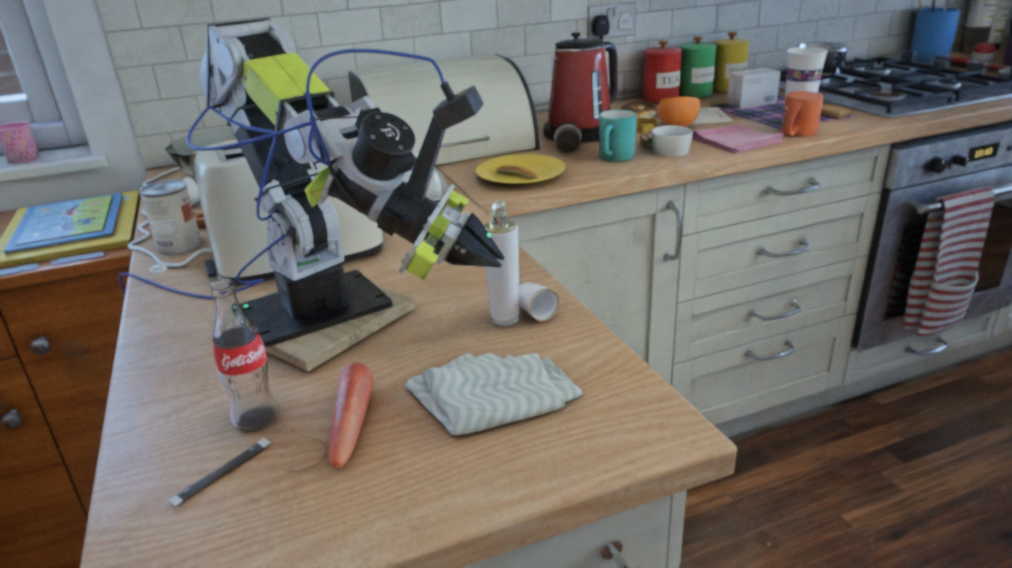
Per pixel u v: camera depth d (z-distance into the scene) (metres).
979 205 1.851
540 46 1.946
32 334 1.372
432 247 0.753
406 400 0.833
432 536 0.647
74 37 1.556
